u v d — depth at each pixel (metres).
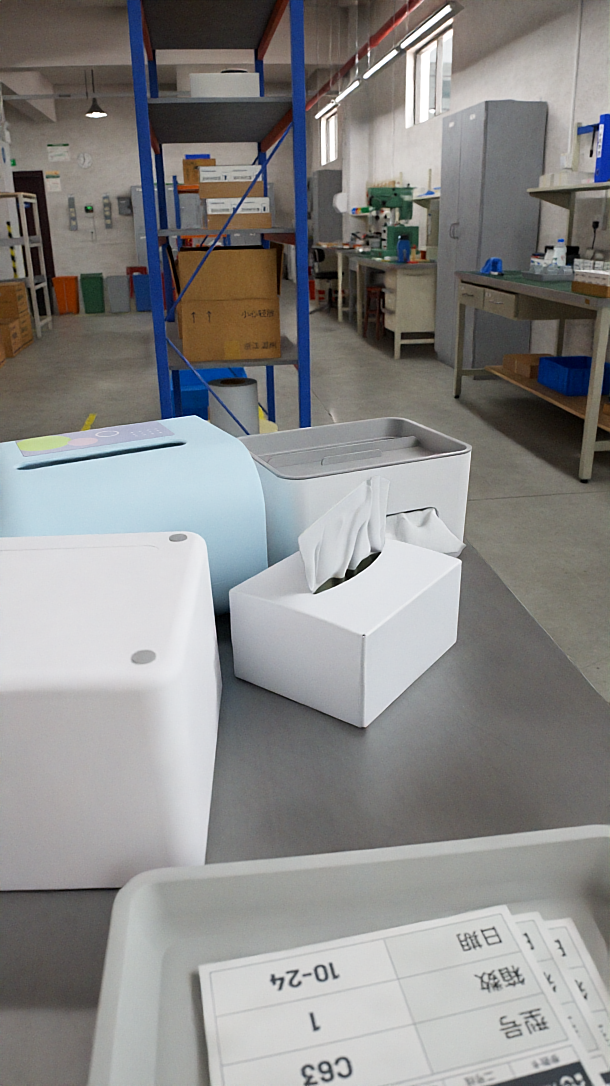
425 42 7.295
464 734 0.504
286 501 0.658
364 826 0.429
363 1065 0.295
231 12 2.517
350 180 9.796
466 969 0.334
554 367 4.106
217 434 0.642
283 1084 0.289
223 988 0.328
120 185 14.380
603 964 0.338
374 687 0.510
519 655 0.593
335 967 0.337
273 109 2.288
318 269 9.050
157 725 0.358
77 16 8.727
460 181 5.284
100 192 14.377
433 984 0.328
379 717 0.523
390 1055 0.299
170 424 0.678
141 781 0.368
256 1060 0.298
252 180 2.270
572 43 4.414
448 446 0.752
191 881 0.359
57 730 0.356
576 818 0.429
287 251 15.292
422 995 0.323
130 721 0.356
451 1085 0.287
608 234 4.244
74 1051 0.309
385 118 8.733
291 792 0.456
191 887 0.359
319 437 0.802
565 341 4.872
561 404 3.831
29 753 0.360
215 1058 0.299
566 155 4.552
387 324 6.457
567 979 0.329
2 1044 0.311
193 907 0.362
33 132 13.808
